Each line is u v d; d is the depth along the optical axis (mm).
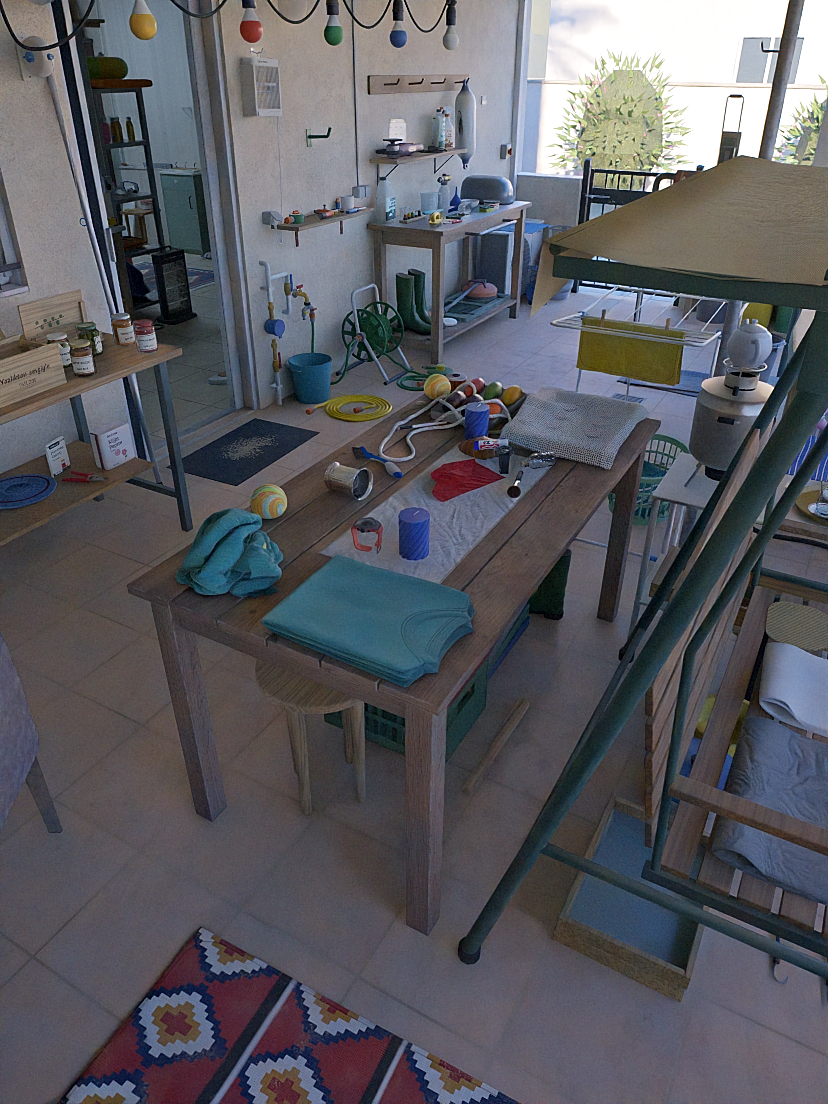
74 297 2952
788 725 1742
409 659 1429
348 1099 1507
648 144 11170
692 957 1664
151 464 3253
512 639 2677
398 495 2043
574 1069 1558
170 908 1861
